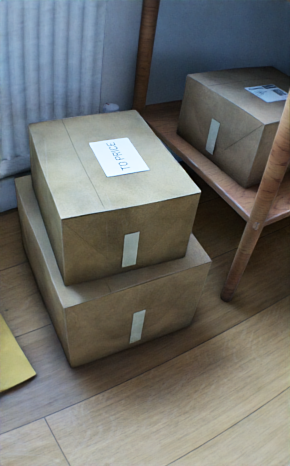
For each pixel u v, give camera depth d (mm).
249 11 1041
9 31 690
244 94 791
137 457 655
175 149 907
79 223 555
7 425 662
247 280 988
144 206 583
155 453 664
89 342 725
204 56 1085
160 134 940
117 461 645
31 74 782
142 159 655
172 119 996
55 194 570
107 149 664
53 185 584
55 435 664
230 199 795
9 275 913
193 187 618
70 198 568
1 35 682
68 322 648
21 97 807
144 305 720
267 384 788
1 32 678
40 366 762
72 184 590
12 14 666
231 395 764
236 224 1132
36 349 788
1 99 785
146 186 607
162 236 649
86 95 896
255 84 844
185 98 869
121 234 605
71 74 839
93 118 738
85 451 651
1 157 885
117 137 696
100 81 895
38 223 736
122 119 746
